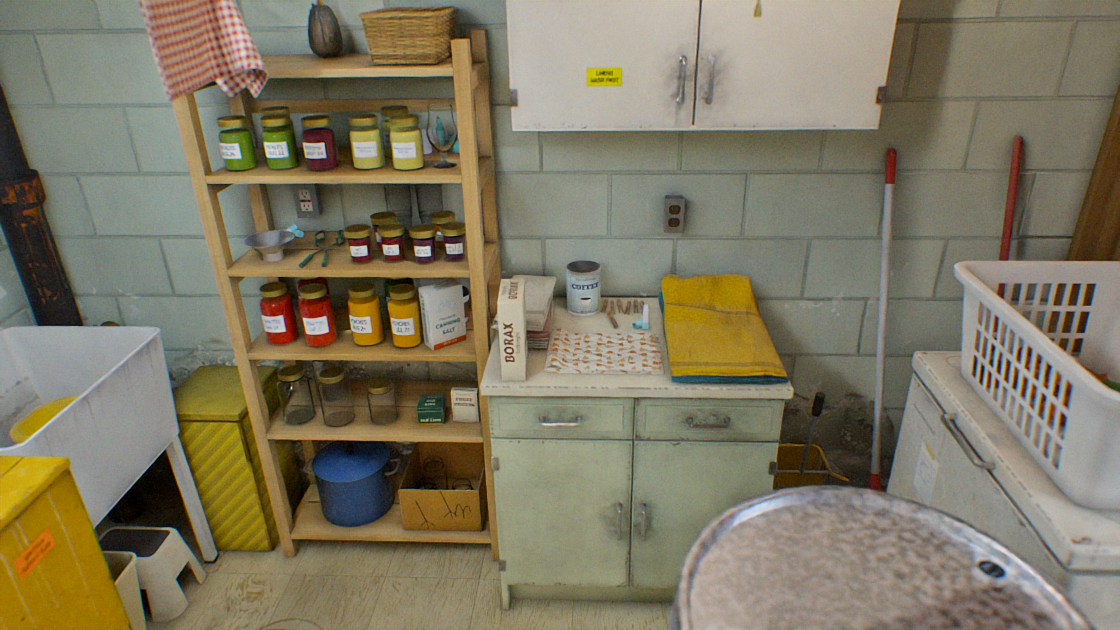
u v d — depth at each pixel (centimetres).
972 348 170.0
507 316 176.2
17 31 203.5
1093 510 133.9
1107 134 200.5
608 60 172.6
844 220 216.2
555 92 176.3
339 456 240.4
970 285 162.6
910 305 227.2
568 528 203.0
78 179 221.8
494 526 232.0
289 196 220.8
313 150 184.8
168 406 210.3
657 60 172.1
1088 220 208.9
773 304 229.2
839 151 207.4
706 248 222.1
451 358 205.5
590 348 197.6
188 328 242.7
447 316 206.3
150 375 200.6
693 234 220.3
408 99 205.9
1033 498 137.5
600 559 207.6
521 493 198.3
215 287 235.5
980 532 126.8
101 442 181.5
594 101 176.9
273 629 215.6
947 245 218.2
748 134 206.5
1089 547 125.8
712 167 211.1
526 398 184.8
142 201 223.6
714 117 177.2
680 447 189.3
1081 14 189.1
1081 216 211.1
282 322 208.6
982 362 165.7
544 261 226.7
